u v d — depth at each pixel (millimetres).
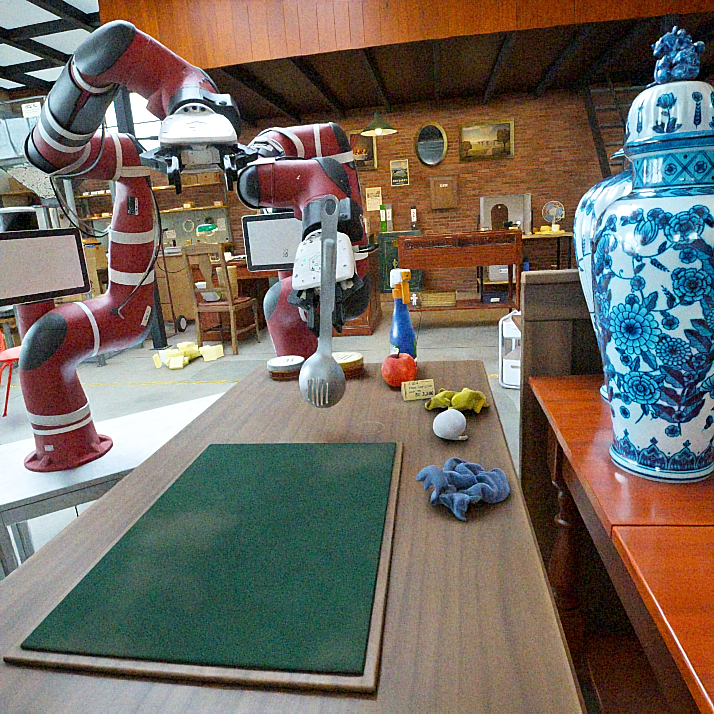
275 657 384
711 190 479
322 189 877
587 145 6416
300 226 1462
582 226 743
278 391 1052
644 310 513
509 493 609
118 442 1339
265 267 1509
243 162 668
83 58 745
